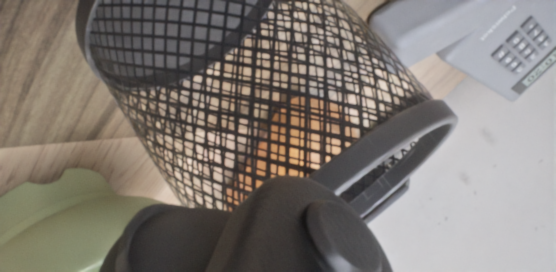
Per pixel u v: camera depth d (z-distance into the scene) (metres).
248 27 0.198
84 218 0.172
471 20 0.289
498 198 0.642
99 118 0.194
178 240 0.058
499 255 0.648
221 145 0.112
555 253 0.609
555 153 0.599
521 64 0.477
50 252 0.157
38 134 0.174
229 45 0.114
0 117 0.151
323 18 0.120
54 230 0.165
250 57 0.198
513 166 0.628
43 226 0.168
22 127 0.164
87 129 0.195
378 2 0.275
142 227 0.061
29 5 0.123
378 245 0.063
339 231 0.054
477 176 0.654
